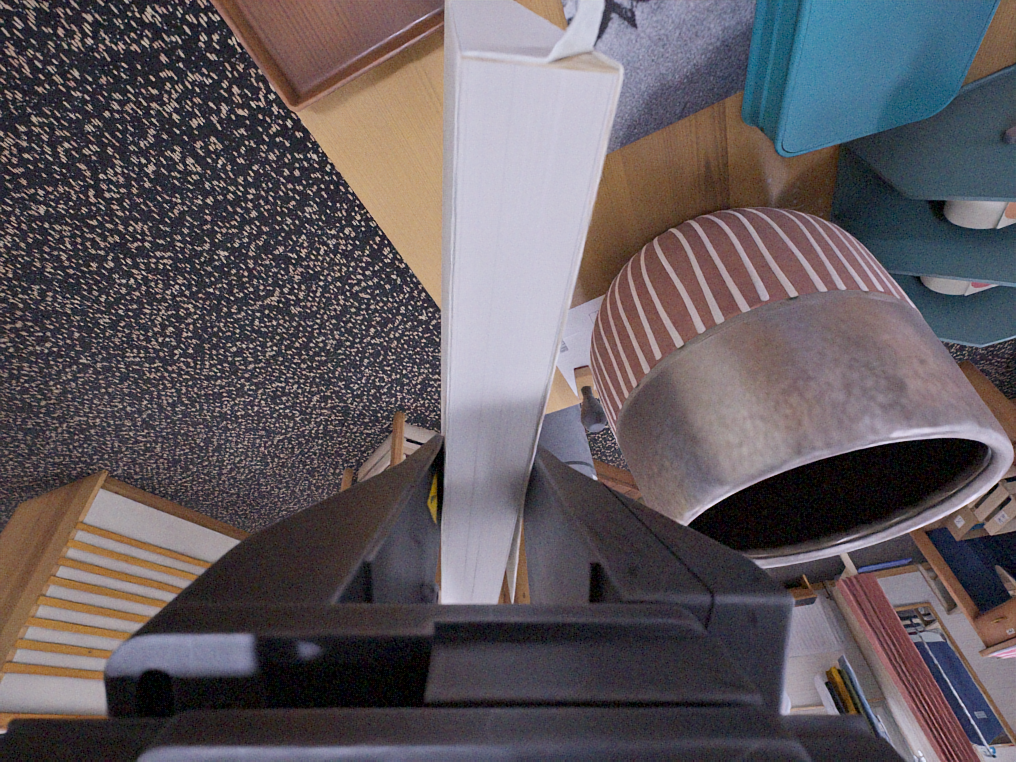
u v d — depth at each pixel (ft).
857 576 11.623
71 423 5.605
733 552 0.202
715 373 0.803
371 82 0.883
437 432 6.421
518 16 0.289
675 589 0.173
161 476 6.690
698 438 0.798
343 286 4.393
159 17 2.772
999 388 6.777
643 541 0.211
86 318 4.426
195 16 2.783
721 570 0.187
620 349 1.005
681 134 1.007
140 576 6.408
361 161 0.994
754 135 1.023
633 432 0.962
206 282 4.230
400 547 0.243
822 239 0.879
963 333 1.081
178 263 4.055
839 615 14.210
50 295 4.196
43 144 3.245
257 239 3.943
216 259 4.057
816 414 0.692
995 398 5.789
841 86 0.804
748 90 0.931
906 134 0.981
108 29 2.795
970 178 0.860
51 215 3.635
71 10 2.715
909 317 0.787
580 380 1.552
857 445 0.659
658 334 0.915
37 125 3.153
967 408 0.680
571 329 1.438
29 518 6.533
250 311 4.528
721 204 1.147
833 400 0.692
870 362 0.711
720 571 0.186
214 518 7.845
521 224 0.206
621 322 1.017
